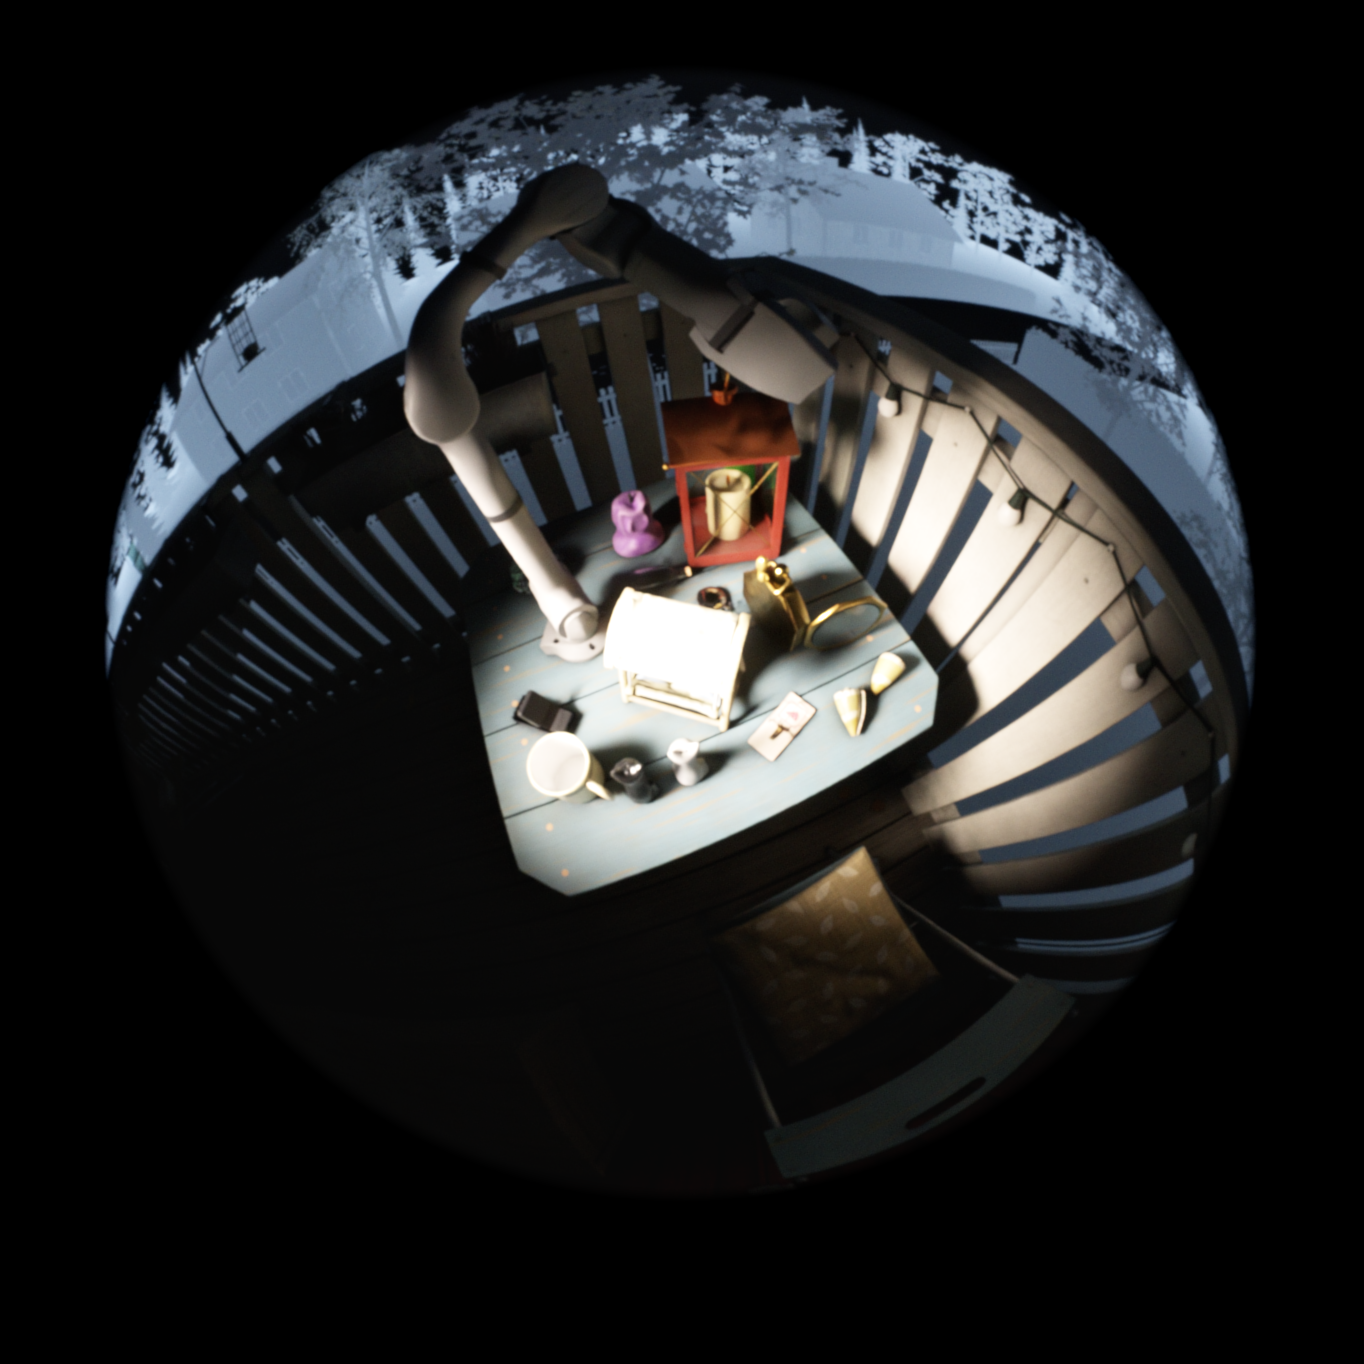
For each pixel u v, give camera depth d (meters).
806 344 0.303
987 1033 0.285
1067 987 0.430
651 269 0.289
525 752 0.618
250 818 1.226
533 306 0.707
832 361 0.320
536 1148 0.361
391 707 1.488
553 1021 0.747
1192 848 0.176
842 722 0.598
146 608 0.514
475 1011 0.895
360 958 0.955
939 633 0.768
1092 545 0.373
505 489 0.422
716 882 1.103
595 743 0.617
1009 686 0.608
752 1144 0.504
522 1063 0.519
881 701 0.607
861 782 1.208
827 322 0.336
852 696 0.577
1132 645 0.342
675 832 0.541
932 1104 0.207
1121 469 0.323
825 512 1.035
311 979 0.856
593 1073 0.721
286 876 1.099
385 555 1.061
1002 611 0.603
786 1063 0.493
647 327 0.864
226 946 0.777
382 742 1.410
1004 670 0.612
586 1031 0.873
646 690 0.600
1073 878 0.476
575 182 0.205
